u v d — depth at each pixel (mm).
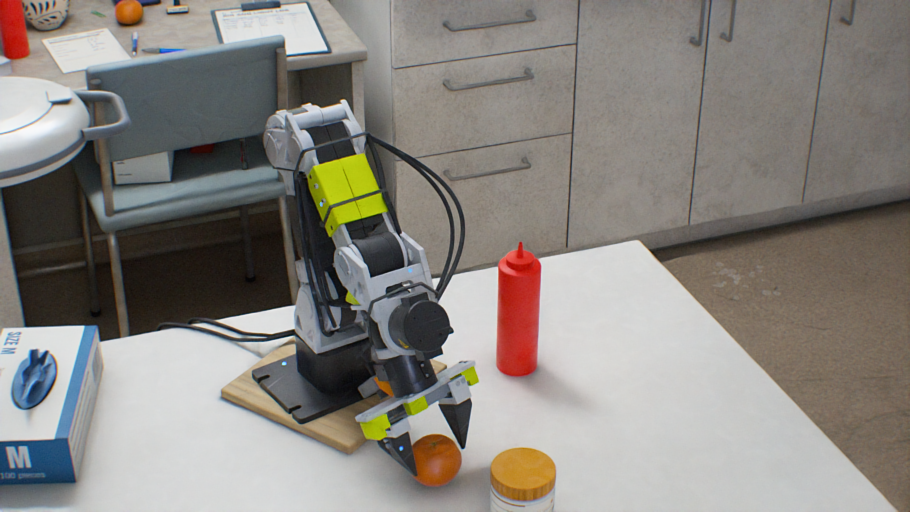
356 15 3271
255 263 3610
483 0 3053
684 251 3672
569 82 3238
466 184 3275
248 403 1743
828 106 3555
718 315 3403
